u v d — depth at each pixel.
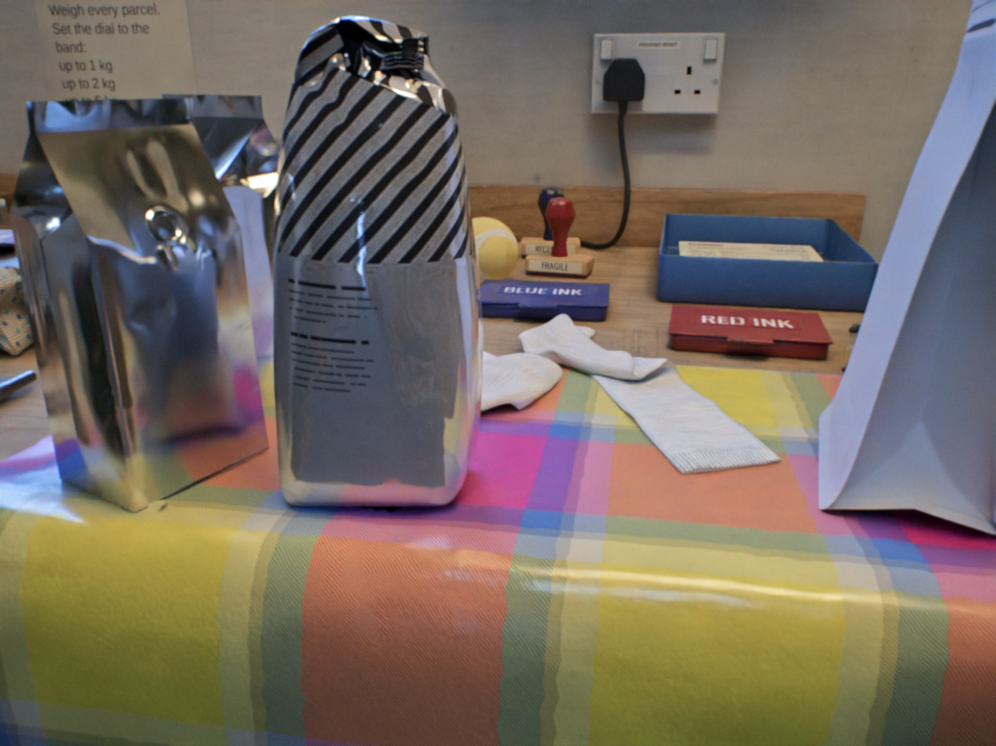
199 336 0.393
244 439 0.431
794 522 0.375
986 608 0.315
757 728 0.328
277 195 0.350
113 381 0.361
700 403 0.501
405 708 0.351
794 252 0.897
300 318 0.353
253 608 0.352
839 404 0.434
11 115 1.108
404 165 0.331
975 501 0.369
